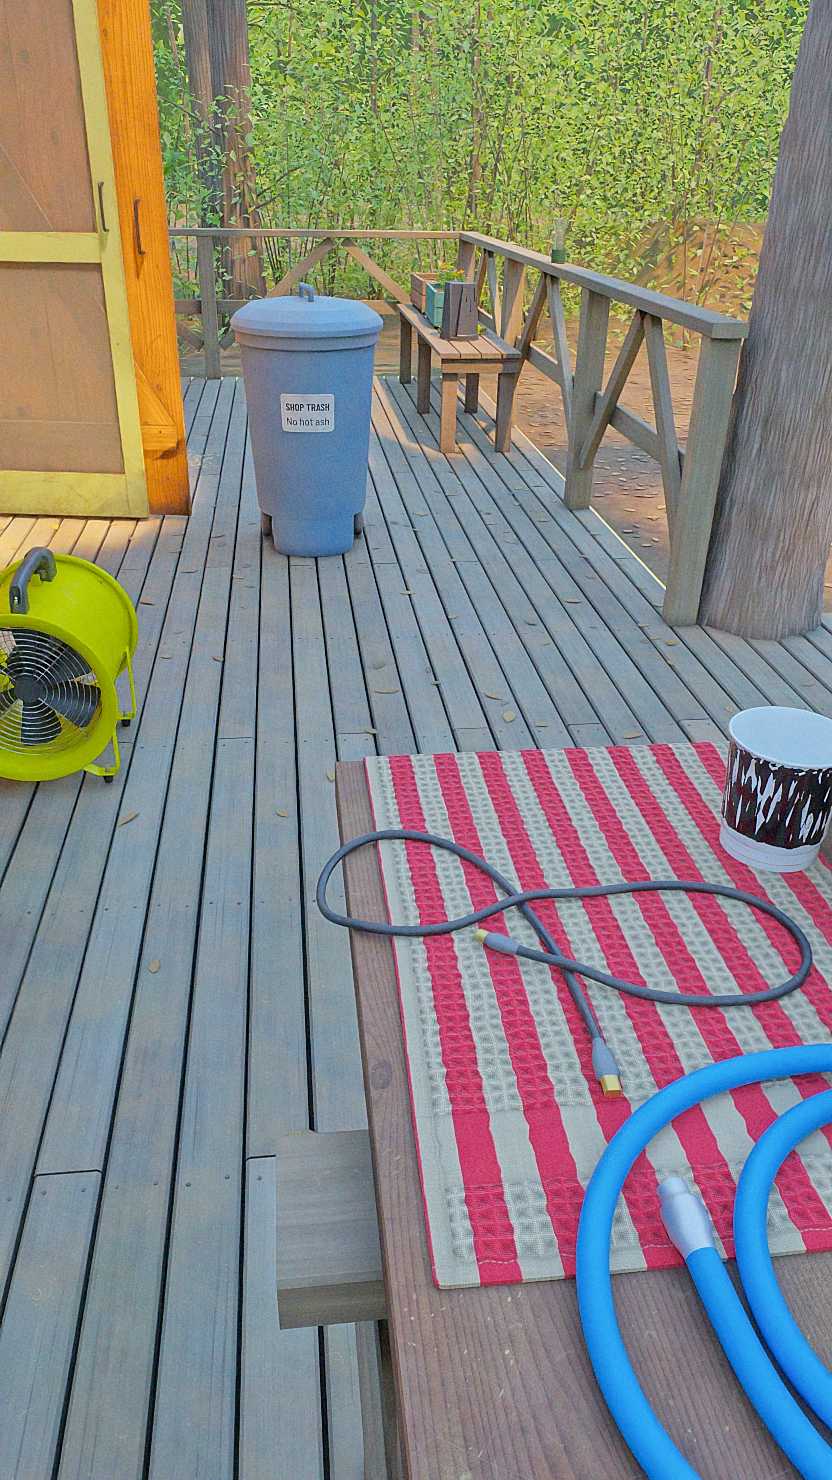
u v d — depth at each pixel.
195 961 1.827
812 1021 0.583
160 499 3.908
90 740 2.155
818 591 3.022
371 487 4.374
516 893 0.672
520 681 2.747
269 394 3.302
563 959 0.607
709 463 2.867
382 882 0.695
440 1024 0.577
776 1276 0.450
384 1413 0.619
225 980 1.723
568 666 2.859
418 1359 0.416
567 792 0.794
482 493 4.322
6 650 2.862
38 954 1.769
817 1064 0.538
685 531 2.957
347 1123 1.470
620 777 0.815
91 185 3.361
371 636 2.990
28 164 3.384
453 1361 0.416
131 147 3.338
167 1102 1.496
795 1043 0.568
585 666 2.836
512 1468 0.381
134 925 1.842
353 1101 1.505
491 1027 0.575
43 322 3.625
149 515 3.895
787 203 2.539
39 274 3.548
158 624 3.041
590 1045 0.565
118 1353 1.177
